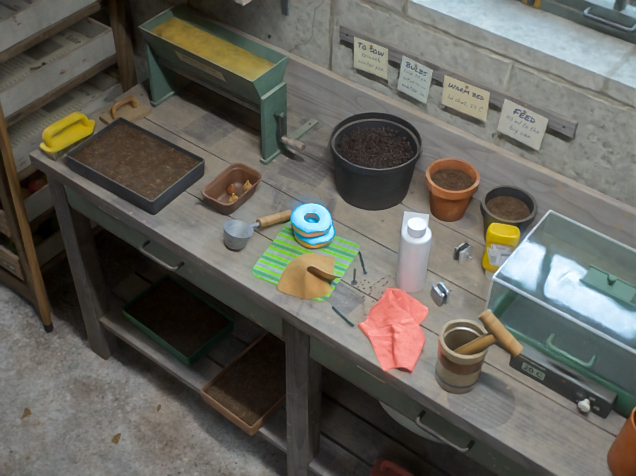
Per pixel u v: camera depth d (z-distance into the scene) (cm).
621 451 164.8
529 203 207.6
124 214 218.6
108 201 220.5
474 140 213.1
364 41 217.6
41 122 285.8
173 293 280.5
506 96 200.4
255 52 225.1
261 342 267.4
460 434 186.2
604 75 184.2
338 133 220.0
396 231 214.8
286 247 209.9
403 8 206.9
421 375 184.6
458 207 213.3
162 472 262.6
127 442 269.6
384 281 203.1
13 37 246.1
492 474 241.6
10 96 254.4
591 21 195.9
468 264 207.4
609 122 189.7
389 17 211.1
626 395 174.0
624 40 193.6
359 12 216.0
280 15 233.6
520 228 202.7
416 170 231.0
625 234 200.4
